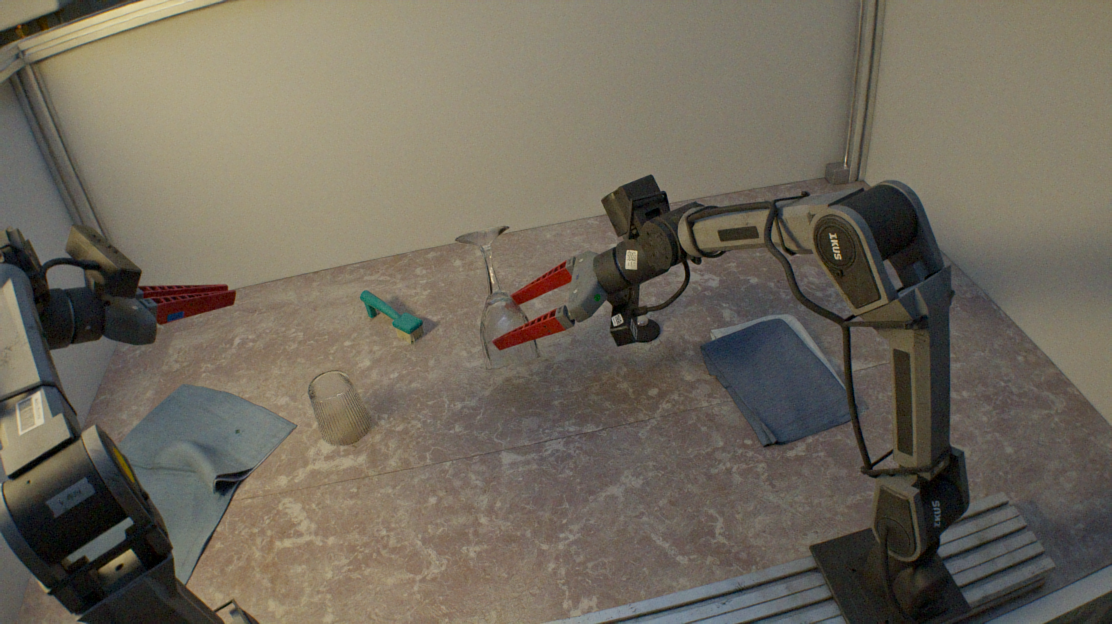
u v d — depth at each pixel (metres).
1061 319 0.937
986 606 0.686
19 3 1.039
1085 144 0.817
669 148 1.368
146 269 1.304
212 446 1.016
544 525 0.869
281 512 0.920
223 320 1.292
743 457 0.917
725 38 1.245
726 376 1.019
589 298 0.878
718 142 1.378
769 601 0.711
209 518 0.915
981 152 1.050
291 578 0.836
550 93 1.256
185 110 1.136
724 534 0.828
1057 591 0.692
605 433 0.978
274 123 1.188
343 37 1.122
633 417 0.994
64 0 1.087
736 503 0.861
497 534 0.865
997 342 1.023
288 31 1.096
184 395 1.125
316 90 1.168
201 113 1.146
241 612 0.542
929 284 0.521
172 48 1.065
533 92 1.249
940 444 0.572
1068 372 0.937
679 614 0.712
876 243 0.520
